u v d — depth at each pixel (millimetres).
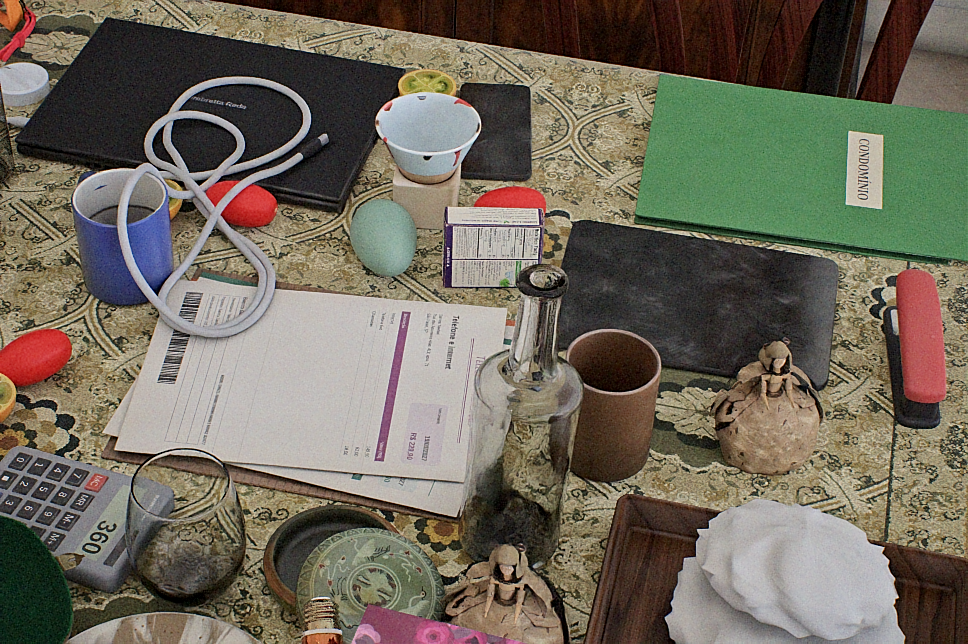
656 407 1516
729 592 1254
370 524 1393
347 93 1800
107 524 1372
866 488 1456
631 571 1374
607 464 1433
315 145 1718
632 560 1382
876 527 1425
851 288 1639
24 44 1857
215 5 1938
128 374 1521
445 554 1388
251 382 1506
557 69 1873
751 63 2858
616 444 1418
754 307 1602
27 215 1672
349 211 1694
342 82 1813
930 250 1665
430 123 1672
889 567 1375
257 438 1458
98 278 1564
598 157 1771
